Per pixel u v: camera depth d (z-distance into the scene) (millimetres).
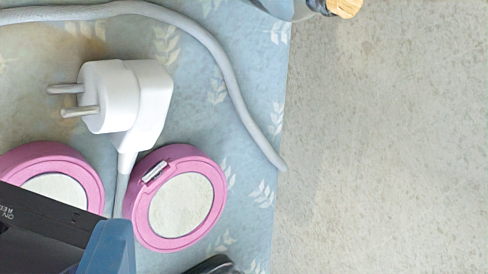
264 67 392
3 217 233
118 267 196
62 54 314
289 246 698
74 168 324
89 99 313
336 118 579
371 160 551
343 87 561
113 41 326
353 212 588
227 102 387
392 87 510
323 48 573
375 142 541
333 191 607
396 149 521
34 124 321
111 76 302
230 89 376
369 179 559
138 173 359
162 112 328
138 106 309
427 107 483
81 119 335
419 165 503
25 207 245
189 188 371
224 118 391
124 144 332
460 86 452
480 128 445
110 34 324
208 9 351
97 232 212
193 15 347
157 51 344
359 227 586
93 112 302
